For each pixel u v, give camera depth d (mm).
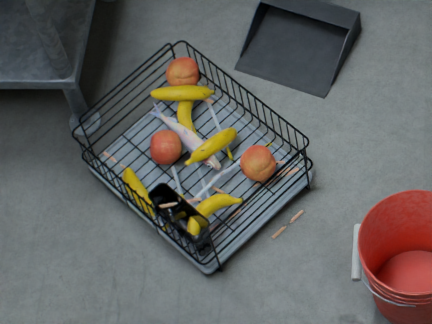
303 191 3028
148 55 3240
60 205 3013
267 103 3159
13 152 3092
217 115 3092
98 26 3291
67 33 3008
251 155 2904
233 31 3276
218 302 2879
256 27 3265
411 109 3145
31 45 2991
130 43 3261
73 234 2972
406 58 3225
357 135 3108
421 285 2894
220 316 2861
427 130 3113
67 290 2895
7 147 3100
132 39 3267
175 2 3328
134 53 3244
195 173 3008
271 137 3107
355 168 3059
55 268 2925
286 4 3225
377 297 2761
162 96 2999
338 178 3045
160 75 3057
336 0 3324
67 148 3096
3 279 2910
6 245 2957
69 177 3053
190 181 2996
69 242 2960
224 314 2863
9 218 2995
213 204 2847
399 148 3087
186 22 3293
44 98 3175
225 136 2952
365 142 3097
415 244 2917
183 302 2879
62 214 3000
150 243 2958
